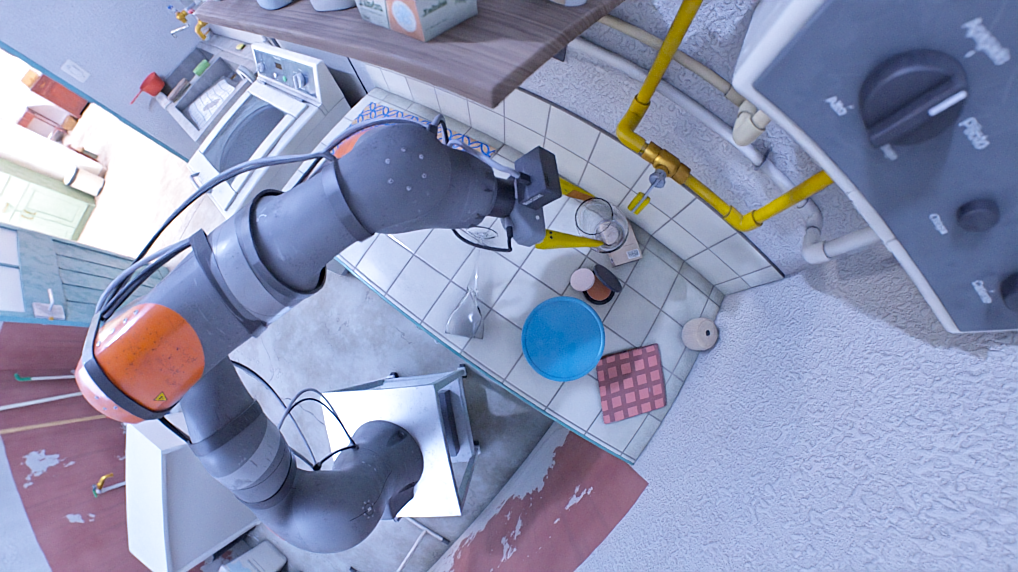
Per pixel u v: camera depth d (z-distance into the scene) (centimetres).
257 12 21.5
